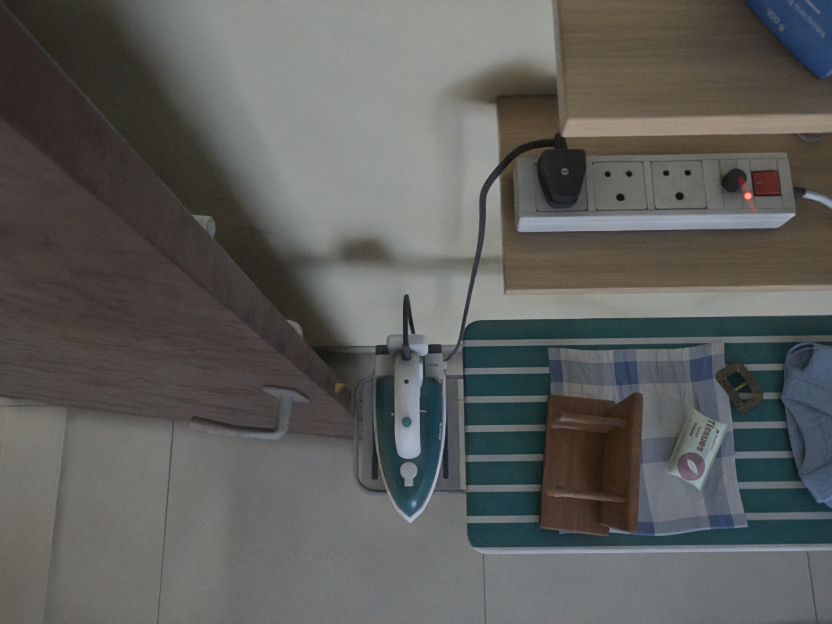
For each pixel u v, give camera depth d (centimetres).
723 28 34.6
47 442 188.5
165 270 37.8
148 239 33.0
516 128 66.5
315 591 178.2
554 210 60.5
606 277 62.7
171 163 80.7
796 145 65.7
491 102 68.7
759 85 33.7
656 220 61.2
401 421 96.1
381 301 141.8
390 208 94.5
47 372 100.5
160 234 34.1
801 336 109.9
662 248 63.3
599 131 34.5
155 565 180.2
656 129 34.4
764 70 33.9
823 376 105.3
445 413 106.6
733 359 109.1
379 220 98.7
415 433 96.3
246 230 101.9
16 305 52.6
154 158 79.5
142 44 59.1
